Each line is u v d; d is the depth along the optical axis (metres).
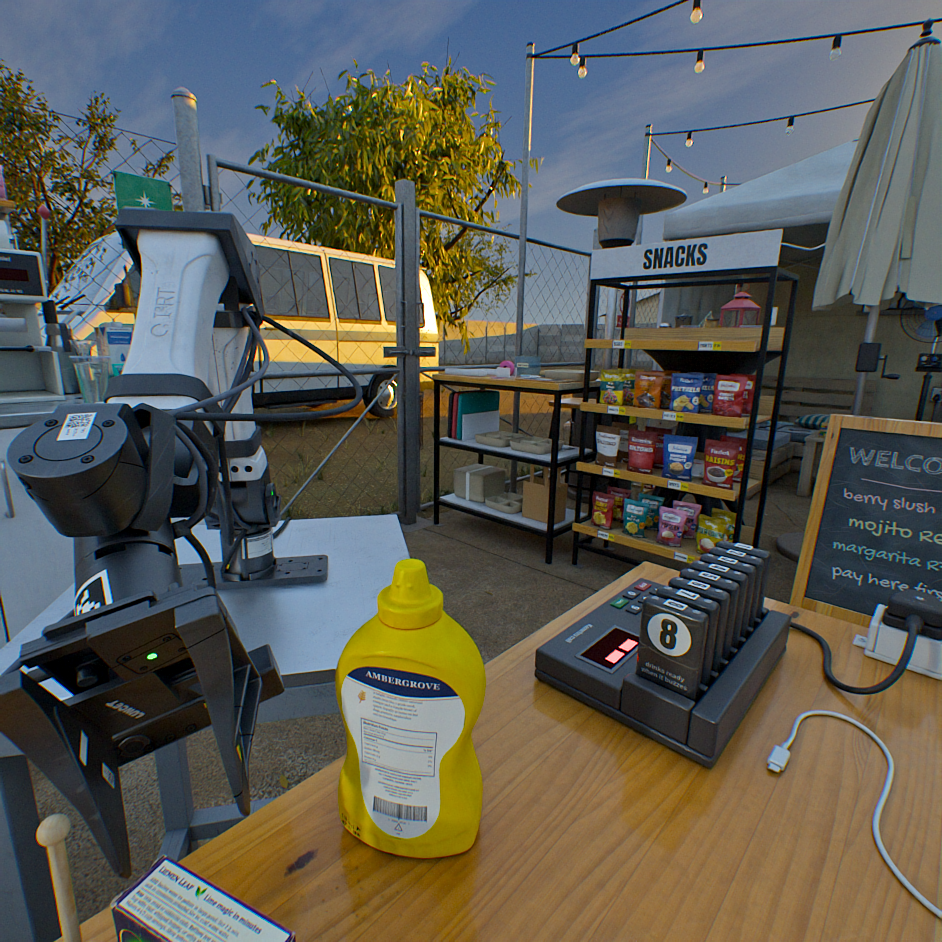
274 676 0.382
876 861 0.344
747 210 3.726
